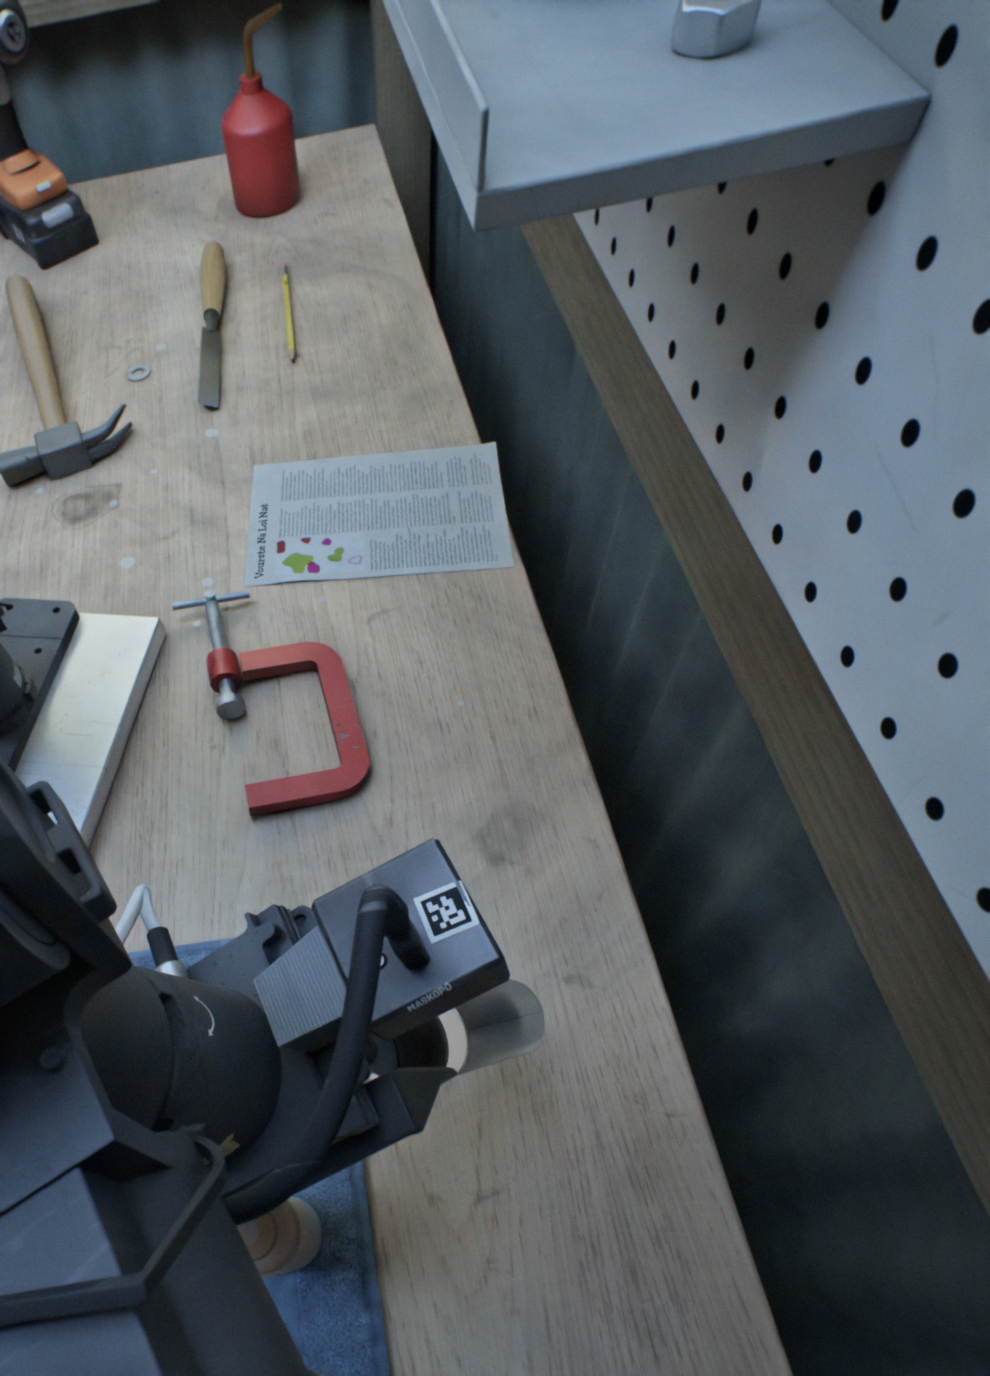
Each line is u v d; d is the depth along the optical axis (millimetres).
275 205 858
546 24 203
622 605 648
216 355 739
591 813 481
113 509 666
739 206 234
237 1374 129
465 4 215
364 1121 230
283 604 591
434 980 204
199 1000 219
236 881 488
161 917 482
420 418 675
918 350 177
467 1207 389
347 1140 249
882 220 182
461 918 208
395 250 806
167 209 903
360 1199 393
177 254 854
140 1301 111
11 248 903
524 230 568
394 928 185
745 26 180
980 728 175
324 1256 382
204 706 555
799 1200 506
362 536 614
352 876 480
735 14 178
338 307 770
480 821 488
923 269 173
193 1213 134
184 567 623
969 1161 266
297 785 498
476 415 1046
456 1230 385
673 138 170
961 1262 353
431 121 200
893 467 189
